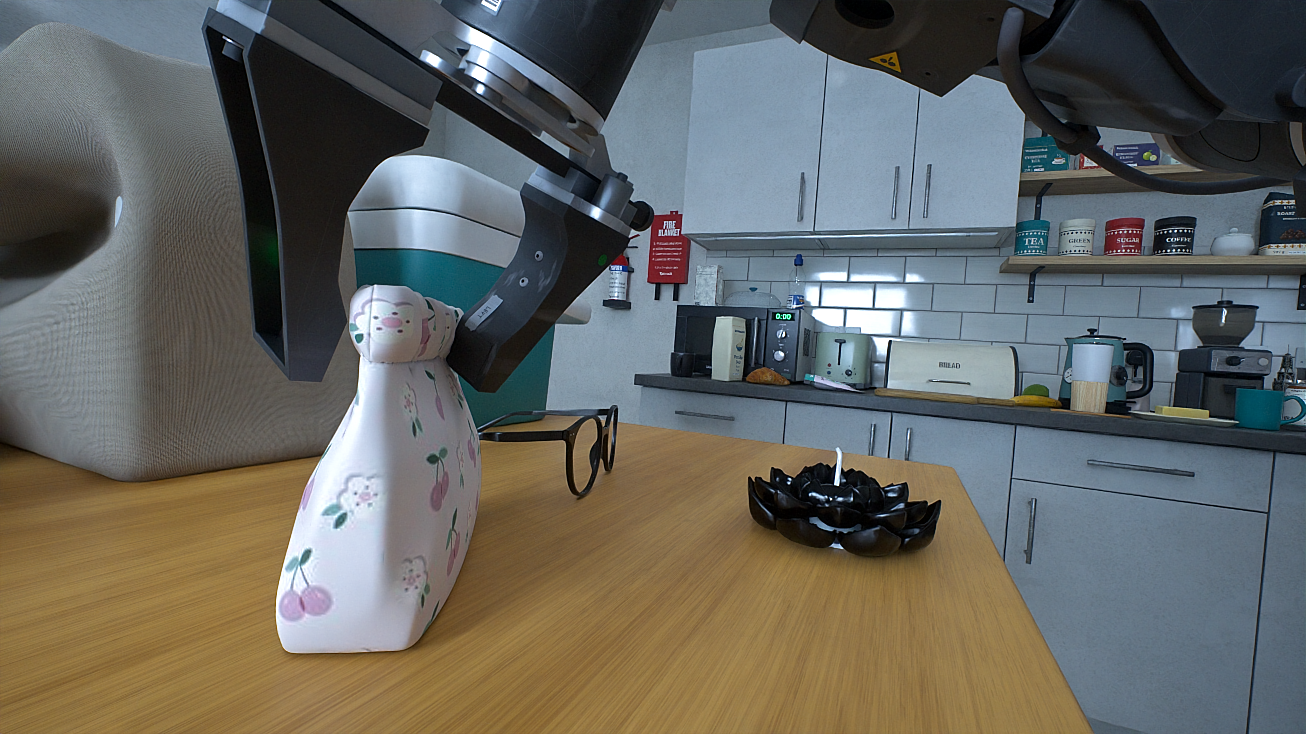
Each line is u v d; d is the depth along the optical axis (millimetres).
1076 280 1884
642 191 2568
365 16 129
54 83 293
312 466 359
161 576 192
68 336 291
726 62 2073
